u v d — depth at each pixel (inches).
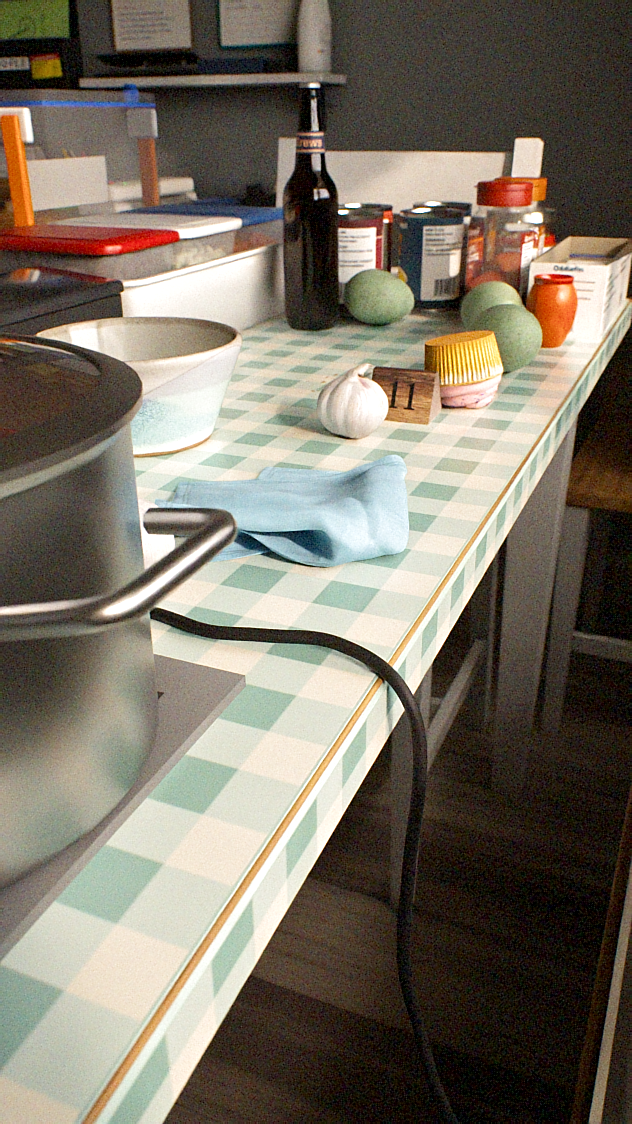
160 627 16.39
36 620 8.65
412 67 81.01
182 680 14.46
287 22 83.13
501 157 48.25
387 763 59.37
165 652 15.62
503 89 78.89
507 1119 38.23
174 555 9.35
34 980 9.68
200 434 25.20
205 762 12.94
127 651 11.36
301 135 36.28
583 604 78.59
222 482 22.75
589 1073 21.03
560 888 49.67
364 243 40.71
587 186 79.39
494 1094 39.22
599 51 75.00
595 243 44.43
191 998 9.73
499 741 54.80
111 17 89.34
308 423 27.31
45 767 10.29
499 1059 40.67
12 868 10.38
